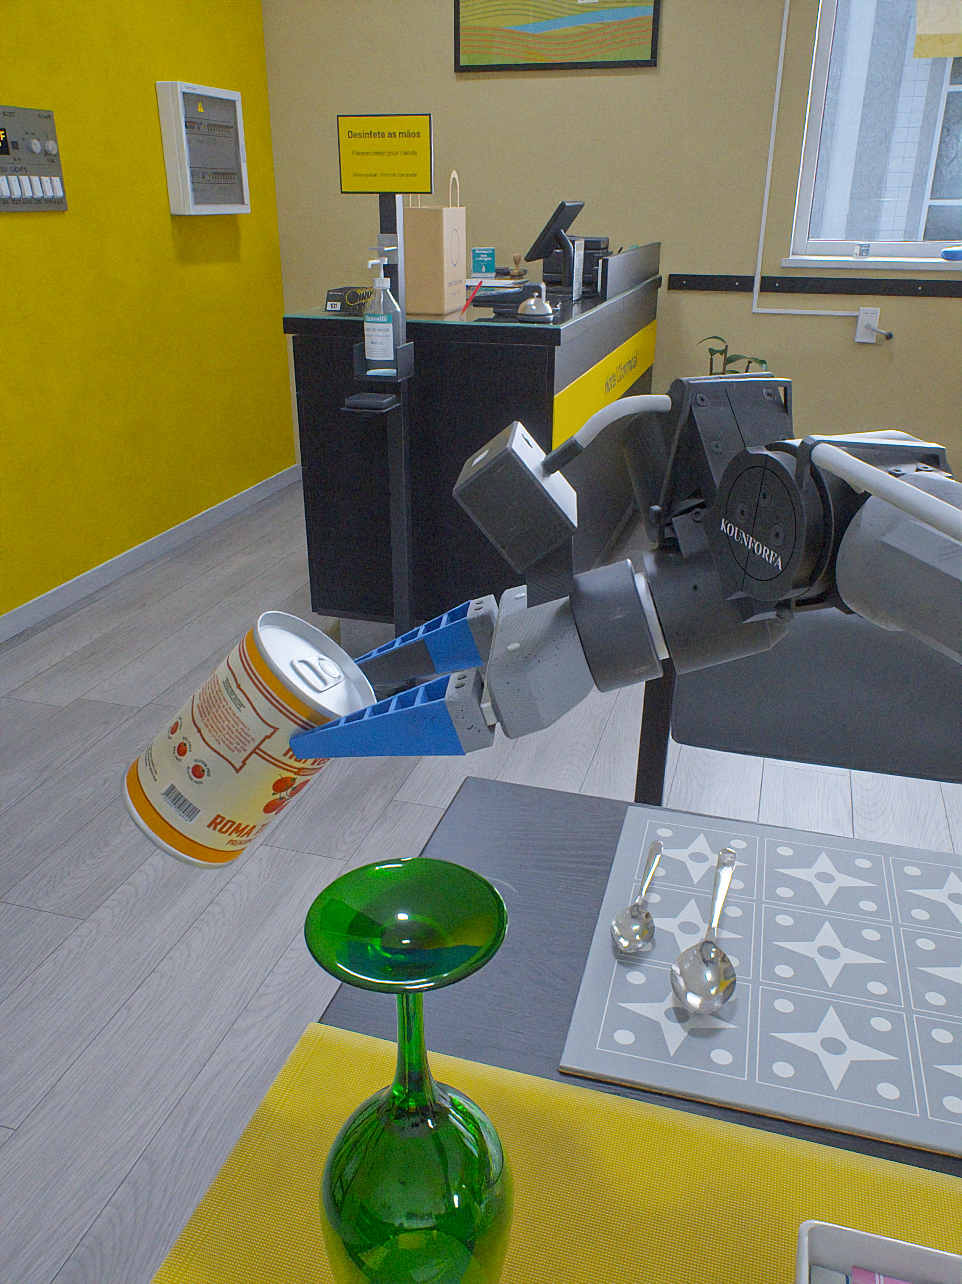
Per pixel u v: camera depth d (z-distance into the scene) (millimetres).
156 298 3462
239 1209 483
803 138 3528
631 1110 536
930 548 320
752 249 3711
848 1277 435
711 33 3485
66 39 2914
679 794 2208
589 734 2451
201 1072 1506
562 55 3631
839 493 354
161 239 3449
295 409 4487
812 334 3765
